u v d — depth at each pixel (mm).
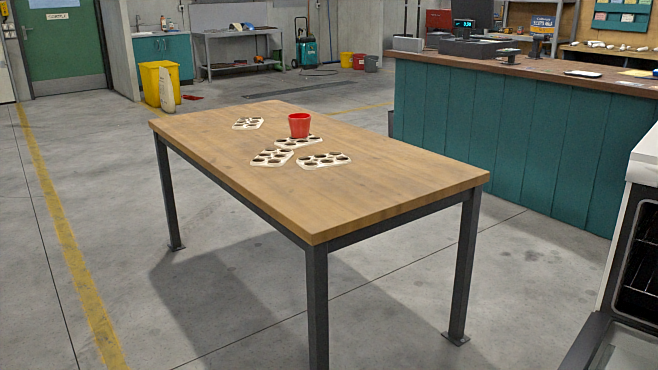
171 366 1894
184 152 2100
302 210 1451
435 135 3770
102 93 7218
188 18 7882
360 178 1689
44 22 6802
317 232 1320
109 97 6919
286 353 1962
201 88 7415
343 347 1992
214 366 1894
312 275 1393
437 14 10485
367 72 8599
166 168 2594
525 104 3051
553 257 2628
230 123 2417
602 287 1766
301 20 9154
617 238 1679
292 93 6931
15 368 1871
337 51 9874
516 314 2171
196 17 7931
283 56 8459
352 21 9264
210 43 8238
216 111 2665
